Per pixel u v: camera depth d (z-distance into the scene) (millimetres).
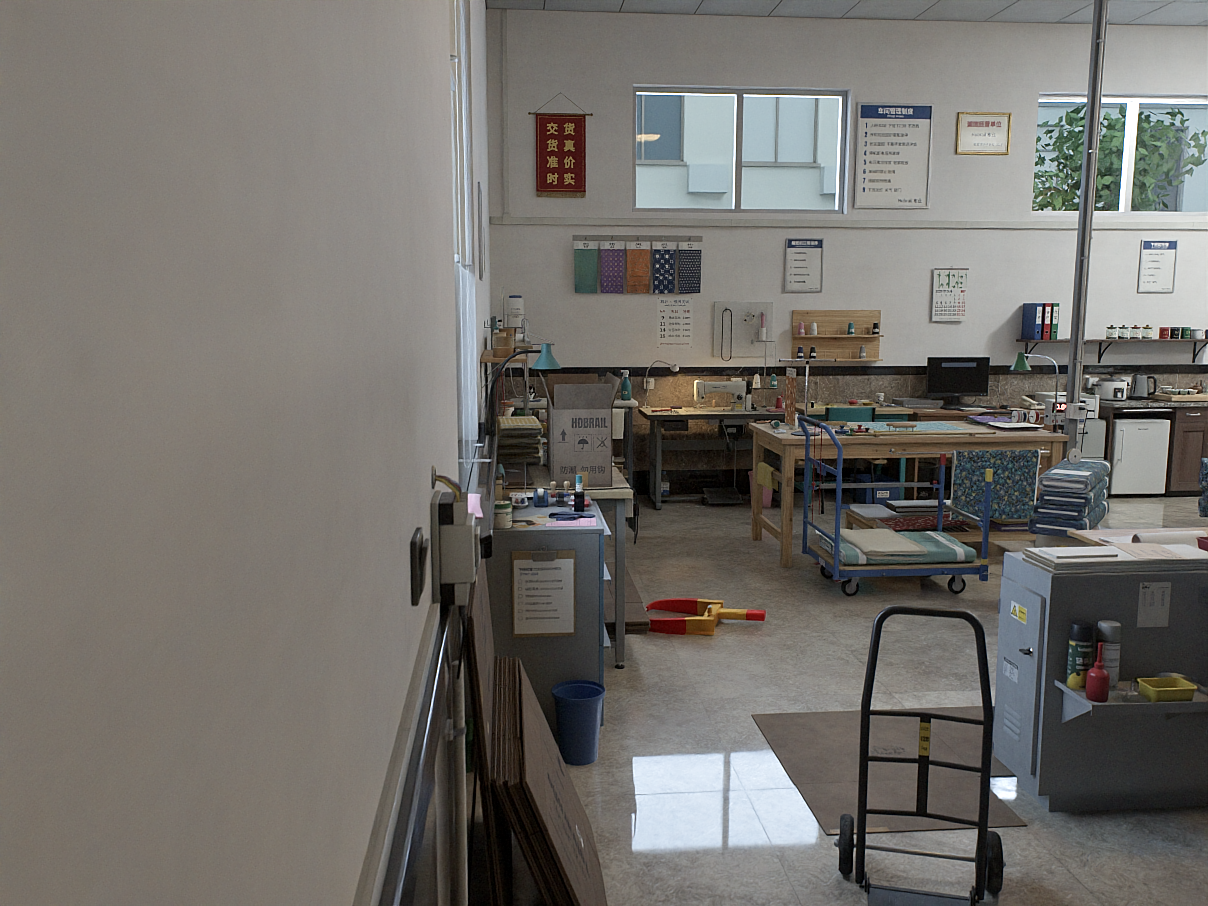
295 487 607
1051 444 6401
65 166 296
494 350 4866
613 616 4639
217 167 452
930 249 8731
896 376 8838
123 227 340
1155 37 8661
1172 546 3324
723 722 3968
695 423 8727
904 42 8467
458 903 1824
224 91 465
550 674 3722
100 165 322
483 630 2618
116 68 336
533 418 5488
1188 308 9023
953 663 4636
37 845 274
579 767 3578
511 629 3684
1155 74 8705
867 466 8926
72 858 296
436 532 1659
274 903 545
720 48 8333
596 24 8215
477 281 4598
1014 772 3367
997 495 6306
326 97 732
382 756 1005
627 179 8408
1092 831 3161
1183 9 8209
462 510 1664
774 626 5163
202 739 420
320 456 689
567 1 7937
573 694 3706
